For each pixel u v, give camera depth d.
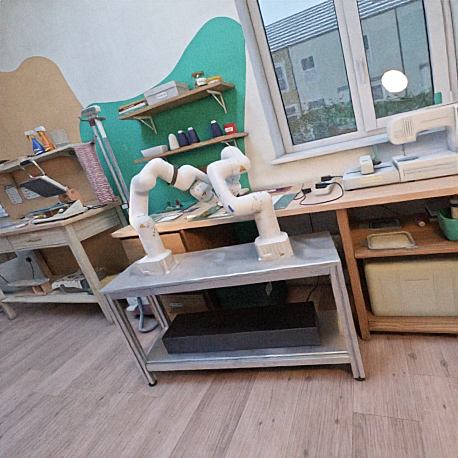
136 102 1.727
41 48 2.011
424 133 1.387
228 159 1.171
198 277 1.130
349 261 1.227
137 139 2.022
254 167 1.802
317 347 1.189
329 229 1.785
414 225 1.354
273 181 1.794
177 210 1.855
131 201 1.332
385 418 0.983
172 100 1.613
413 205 1.566
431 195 0.998
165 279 1.190
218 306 1.665
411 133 1.143
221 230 1.834
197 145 1.644
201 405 1.216
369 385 1.119
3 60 2.169
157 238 1.268
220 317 1.408
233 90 1.667
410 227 1.343
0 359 1.975
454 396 0.998
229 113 1.727
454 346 1.199
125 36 1.767
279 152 1.812
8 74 2.204
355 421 0.998
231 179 1.327
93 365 1.663
